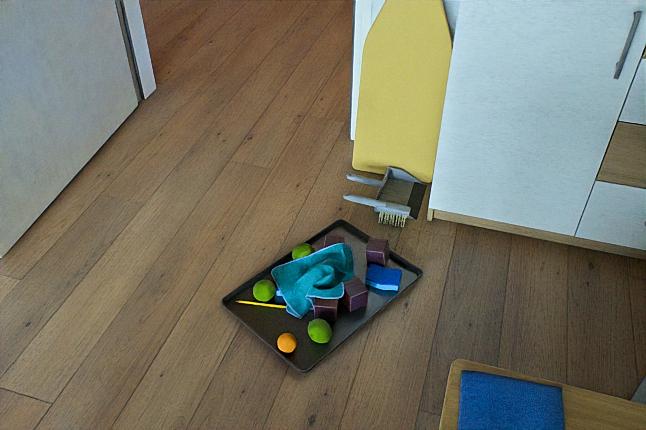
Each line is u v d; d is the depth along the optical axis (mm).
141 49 2507
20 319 1705
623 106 1559
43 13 1892
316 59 2890
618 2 1405
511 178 1794
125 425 1461
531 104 1628
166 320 1703
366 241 1942
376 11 2024
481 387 673
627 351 1624
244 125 2457
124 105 2451
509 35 1529
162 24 3188
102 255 1898
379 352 1621
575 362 1597
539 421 641
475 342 1646
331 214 2044
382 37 1968
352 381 1553
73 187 2153
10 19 1757
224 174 2211
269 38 3062
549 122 1645
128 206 2075
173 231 1980
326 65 2845
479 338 1656
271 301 1754
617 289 1791
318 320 1622
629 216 1756
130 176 2202
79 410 1491
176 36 3079
